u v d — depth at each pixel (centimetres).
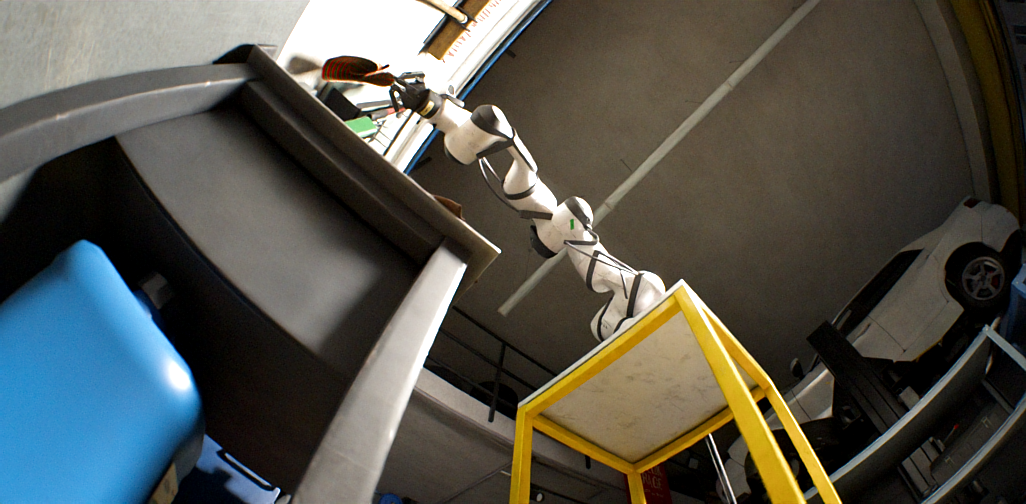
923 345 212.4
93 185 17.8
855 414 234.8
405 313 34.3
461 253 51.1
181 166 24.1
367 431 22.0
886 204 354.7
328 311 31.9
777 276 432.3
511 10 155.3
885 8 233.5
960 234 221.2
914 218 356.7
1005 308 222.7
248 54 38.5
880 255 395.1
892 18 236.9
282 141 40.0
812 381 290.1
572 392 68.9
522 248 426.5
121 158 17.3
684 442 75.7
